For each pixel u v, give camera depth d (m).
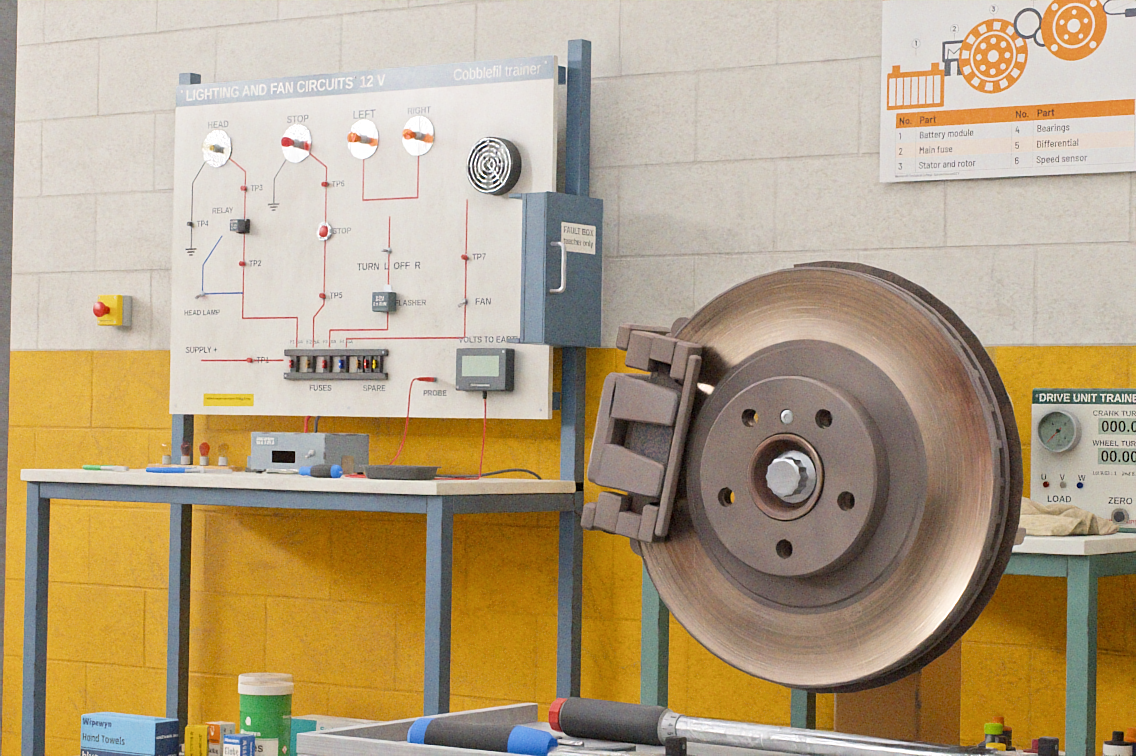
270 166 6.137
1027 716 5.154
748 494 2.024
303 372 6.049
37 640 5.938
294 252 6.088
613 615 5.713
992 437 1.939
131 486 5.779
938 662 2.137
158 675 6.472
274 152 6.131
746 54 5.560
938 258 5.291
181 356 6.281
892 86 5.345
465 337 5.800
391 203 5.929
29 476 5.929
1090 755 4.394
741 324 2.063
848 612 2.002
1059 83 5.137
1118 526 4.653
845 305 2.011
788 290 2.040
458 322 5.812
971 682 5.224
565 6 5.830
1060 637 5.119
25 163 6.785
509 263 5.737
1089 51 5.103
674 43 5.664
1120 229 5.071
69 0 6.710
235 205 6.196
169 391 6.476
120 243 6.585
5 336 2.745
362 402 5.961
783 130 5.504
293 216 6.093
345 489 5.405
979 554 1.942
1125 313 5.061
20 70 6.805
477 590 5.924
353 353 5.965
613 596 5.715
